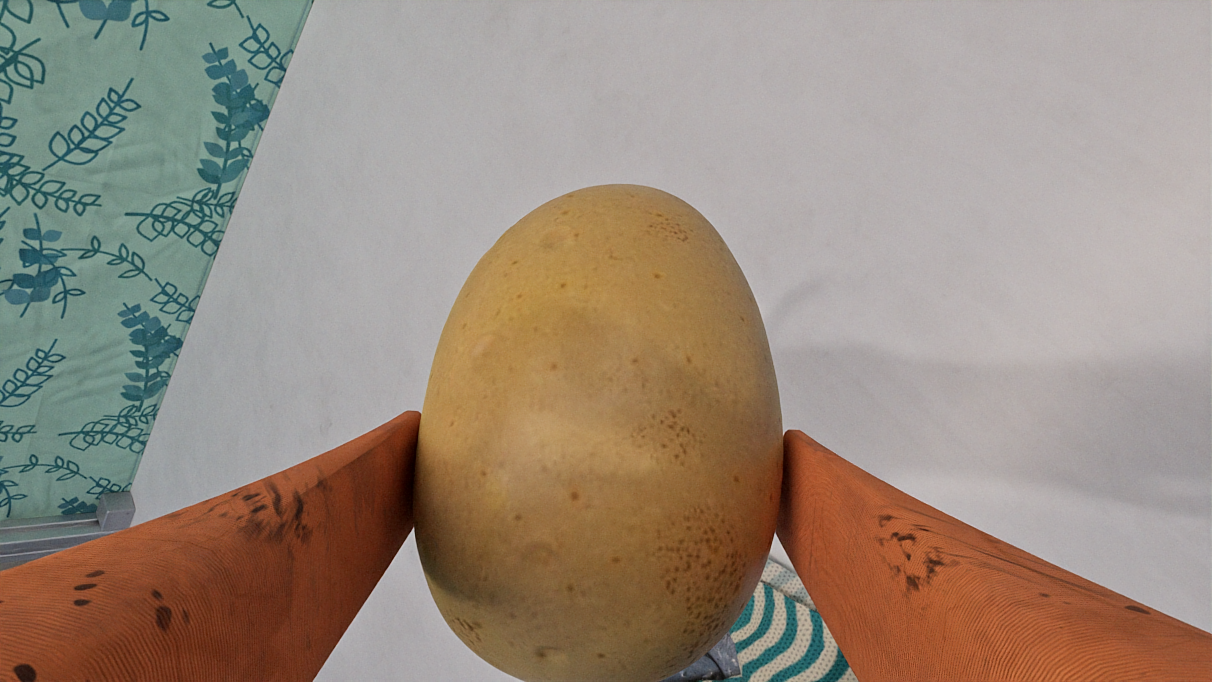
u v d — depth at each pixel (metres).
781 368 0.418
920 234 0.373
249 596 0.059
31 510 0.987
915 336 0.372
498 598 0.091
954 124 0.365
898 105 0.383
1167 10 0.310
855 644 0.079
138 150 0.782
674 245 0.109
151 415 1.005
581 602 0.090
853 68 0.400
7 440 0.903
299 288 0.772
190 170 0.828
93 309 0.864
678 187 0.470
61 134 0.730
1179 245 0.304
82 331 0.872
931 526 0.070
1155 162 0.311
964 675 0.056
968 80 0.361
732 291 0.109
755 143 0.436
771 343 0.423
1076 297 0.327
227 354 0.876
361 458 0.088
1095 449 0.320
